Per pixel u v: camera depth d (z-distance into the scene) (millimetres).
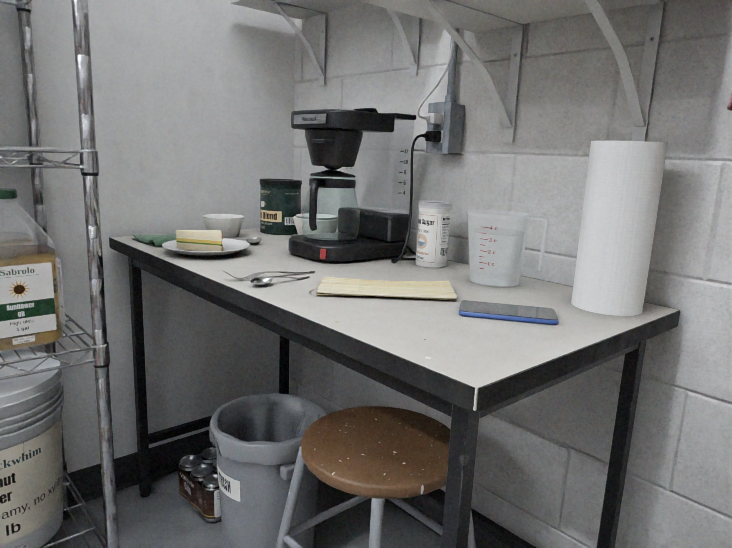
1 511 1107
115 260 1542
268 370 1953
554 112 1149
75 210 1453
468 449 683
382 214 1345
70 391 1528
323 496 1678
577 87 1107
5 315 1021
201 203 1677
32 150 955
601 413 1143
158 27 1504
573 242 1148
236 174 1734
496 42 1233
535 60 1168
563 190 1152
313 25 1703
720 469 988
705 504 1013
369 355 735
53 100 1374
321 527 1539
